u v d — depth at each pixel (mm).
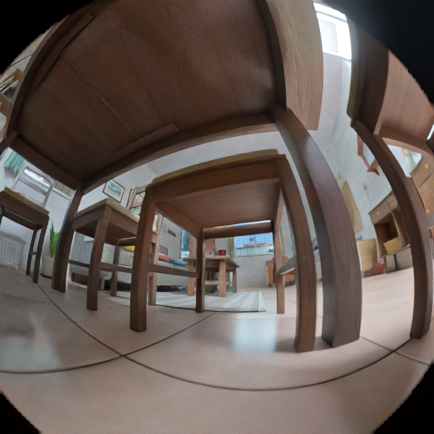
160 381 125
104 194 1970
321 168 256
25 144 298
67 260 593
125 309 549
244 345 259
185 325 426
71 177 690
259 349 229
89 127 424
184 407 80
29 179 787
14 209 346
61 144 446
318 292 1011
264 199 495
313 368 117
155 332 329
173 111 443
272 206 537
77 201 723
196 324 445
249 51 202
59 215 1248
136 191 1194
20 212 391
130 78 276
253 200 505
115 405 58
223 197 495
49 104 212
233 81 321
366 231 1453
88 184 743
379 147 111
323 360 126
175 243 4012
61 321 209
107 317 373
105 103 343
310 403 54
